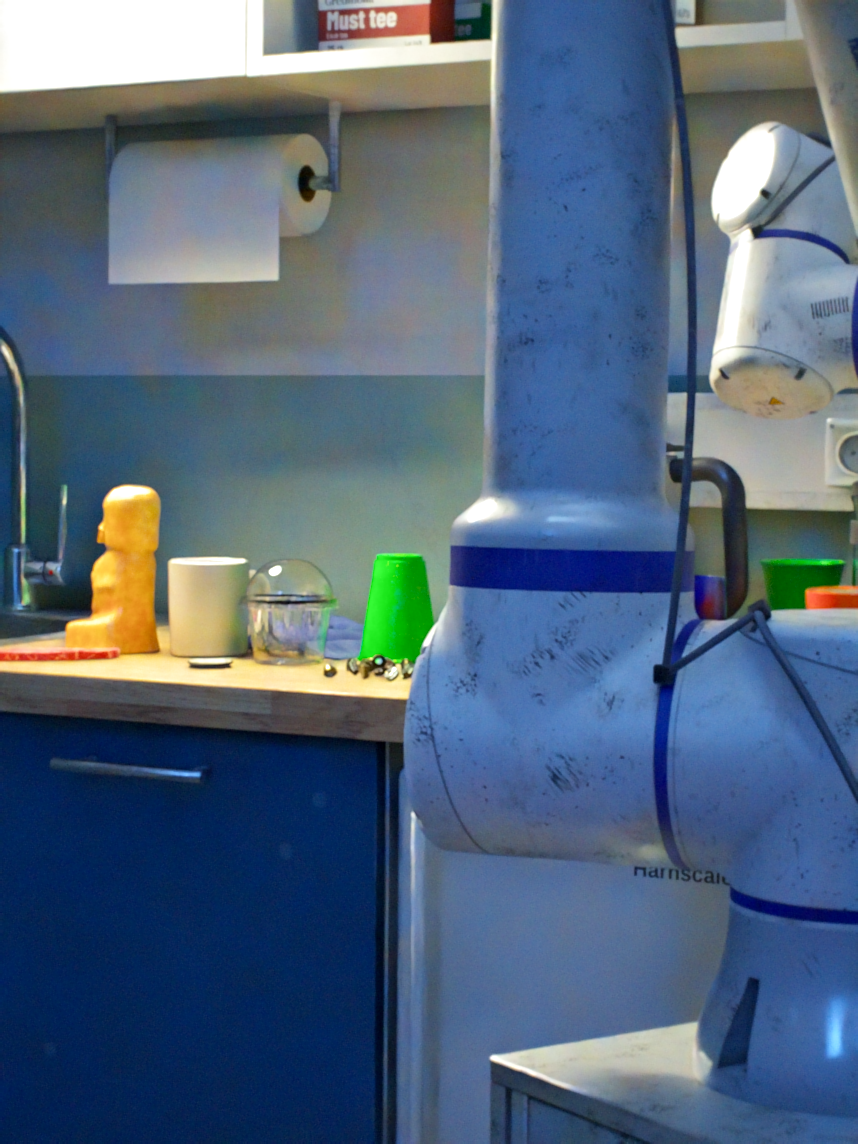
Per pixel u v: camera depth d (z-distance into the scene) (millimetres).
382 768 2245
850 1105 1451
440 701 1561
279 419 2947
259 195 2739
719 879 2068
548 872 2143
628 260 1550
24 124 3001
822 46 1697
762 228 2027
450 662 1572
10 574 3026
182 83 2619
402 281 2861
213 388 2988
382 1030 2263
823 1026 1464
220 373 2982
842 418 2565
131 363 3042
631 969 2110
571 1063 1570
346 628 2633
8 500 3140
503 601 1543
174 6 2592
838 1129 1427
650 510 1559
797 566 2409
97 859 2385
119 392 3052
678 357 2706
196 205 2778
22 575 3025
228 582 2494
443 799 1568
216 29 2569
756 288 2005
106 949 2385
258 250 2743
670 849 1531
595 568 1529
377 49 2482
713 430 2632
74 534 3095
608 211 1544
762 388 2007
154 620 2564
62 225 3080
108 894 2381
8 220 3118
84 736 2385
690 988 2086
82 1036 2404
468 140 2812
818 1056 1459
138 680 2303
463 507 2838
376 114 2865
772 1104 1471
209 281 2774
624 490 1554
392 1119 2283
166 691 2289
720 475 2358
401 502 2876
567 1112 1524
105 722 2372
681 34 2330
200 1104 2344
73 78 2656
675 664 1502
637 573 1537
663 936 2095
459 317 2829
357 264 2887
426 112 2835
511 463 1564
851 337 1970
